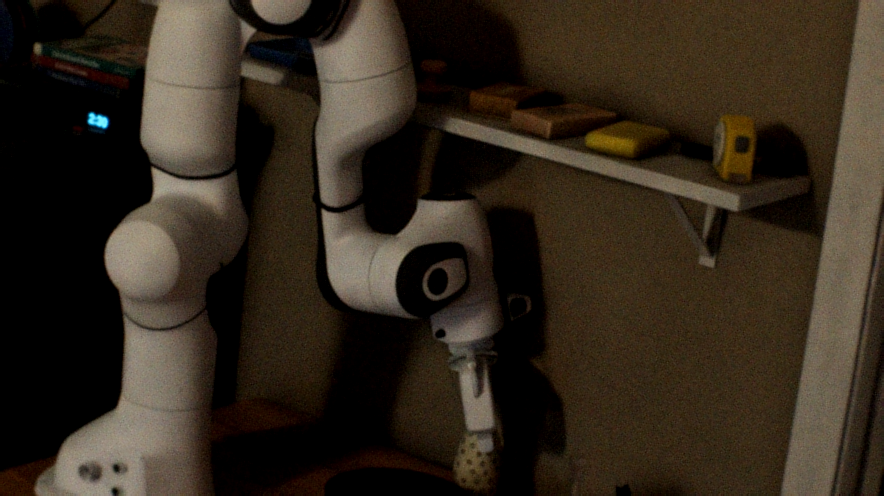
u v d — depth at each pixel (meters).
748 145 2.423
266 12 2.405
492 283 2.678
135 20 3.131
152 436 2.574
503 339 2.813
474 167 2.802
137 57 2.904
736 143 2.419
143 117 2.510
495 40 2.753
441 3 2.796
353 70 2.493
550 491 2.803
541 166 2.739
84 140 2.721
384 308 2.608
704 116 2.586
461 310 2.657
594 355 2.731
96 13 3.178
